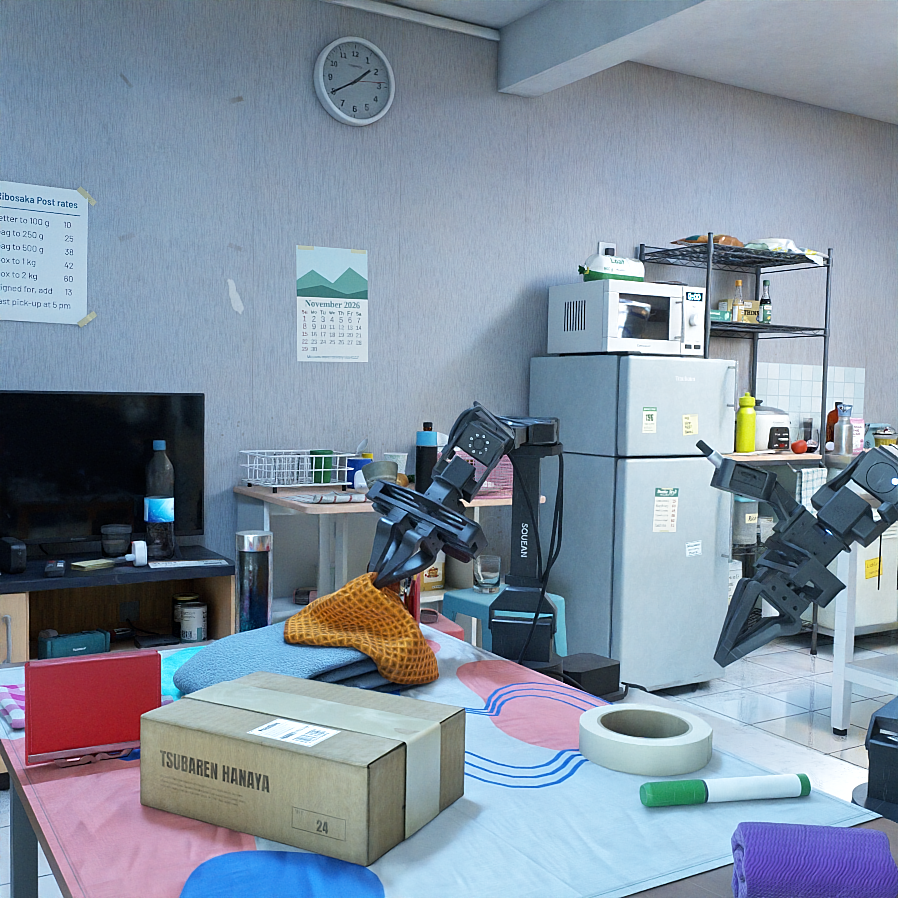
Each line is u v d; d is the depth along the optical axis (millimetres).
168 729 737
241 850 686
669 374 3430
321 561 3186
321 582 3190
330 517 3443
